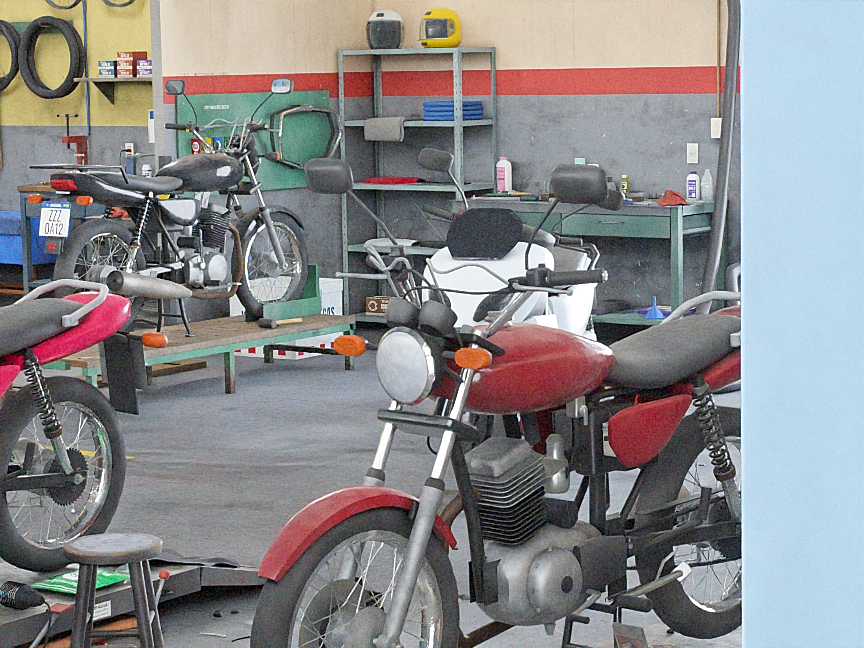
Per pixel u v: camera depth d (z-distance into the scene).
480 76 13.783
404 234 14.273
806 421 0.451
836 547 0.450
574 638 6.534
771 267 0.452
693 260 13.013
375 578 7.340
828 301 0.446
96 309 6.804
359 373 12.188
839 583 0.451
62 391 6.776
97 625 6.794
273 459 9.585
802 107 0.444
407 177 13.985
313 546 4.662
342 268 14.118
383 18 13.813
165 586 6.775
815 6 0.440
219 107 13.060
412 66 14.090
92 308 6.711
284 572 4.607
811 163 0.444
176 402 11.262
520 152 13.665
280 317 12.198
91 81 15.476
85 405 6.886
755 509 0.461
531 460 5.112
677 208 12.362
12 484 6.566
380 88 14.259
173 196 11.525
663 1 12.948
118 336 6.929
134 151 15.597
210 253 11.638
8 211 16.468
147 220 11.406
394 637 4.756
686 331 5.568
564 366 5.031
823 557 0.452
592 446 5.328
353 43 14.082
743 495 0.462
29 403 6.673
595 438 5.326
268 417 10.728
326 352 12.414
